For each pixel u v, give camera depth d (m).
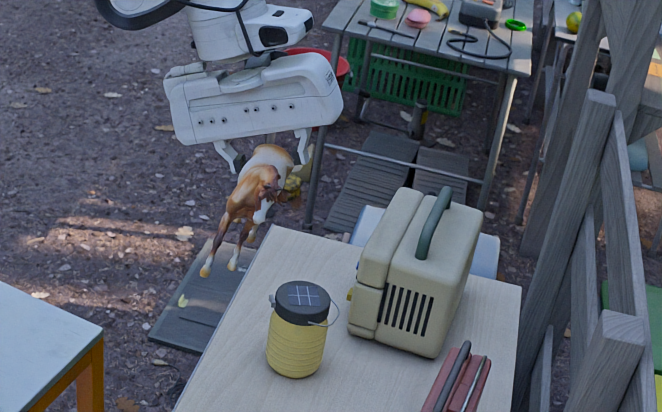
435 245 1.467
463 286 1.578
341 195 3.230
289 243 1.716
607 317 1.159
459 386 1.249
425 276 1.408
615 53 2.132
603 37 2.703
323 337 1.386
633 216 1.464
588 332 1.557
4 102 3.539
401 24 2.813
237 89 1.039
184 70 1.076
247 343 1.460
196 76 1.076
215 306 2.636
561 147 2.921
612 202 1.614
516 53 2.756
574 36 2.932
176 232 2.949
